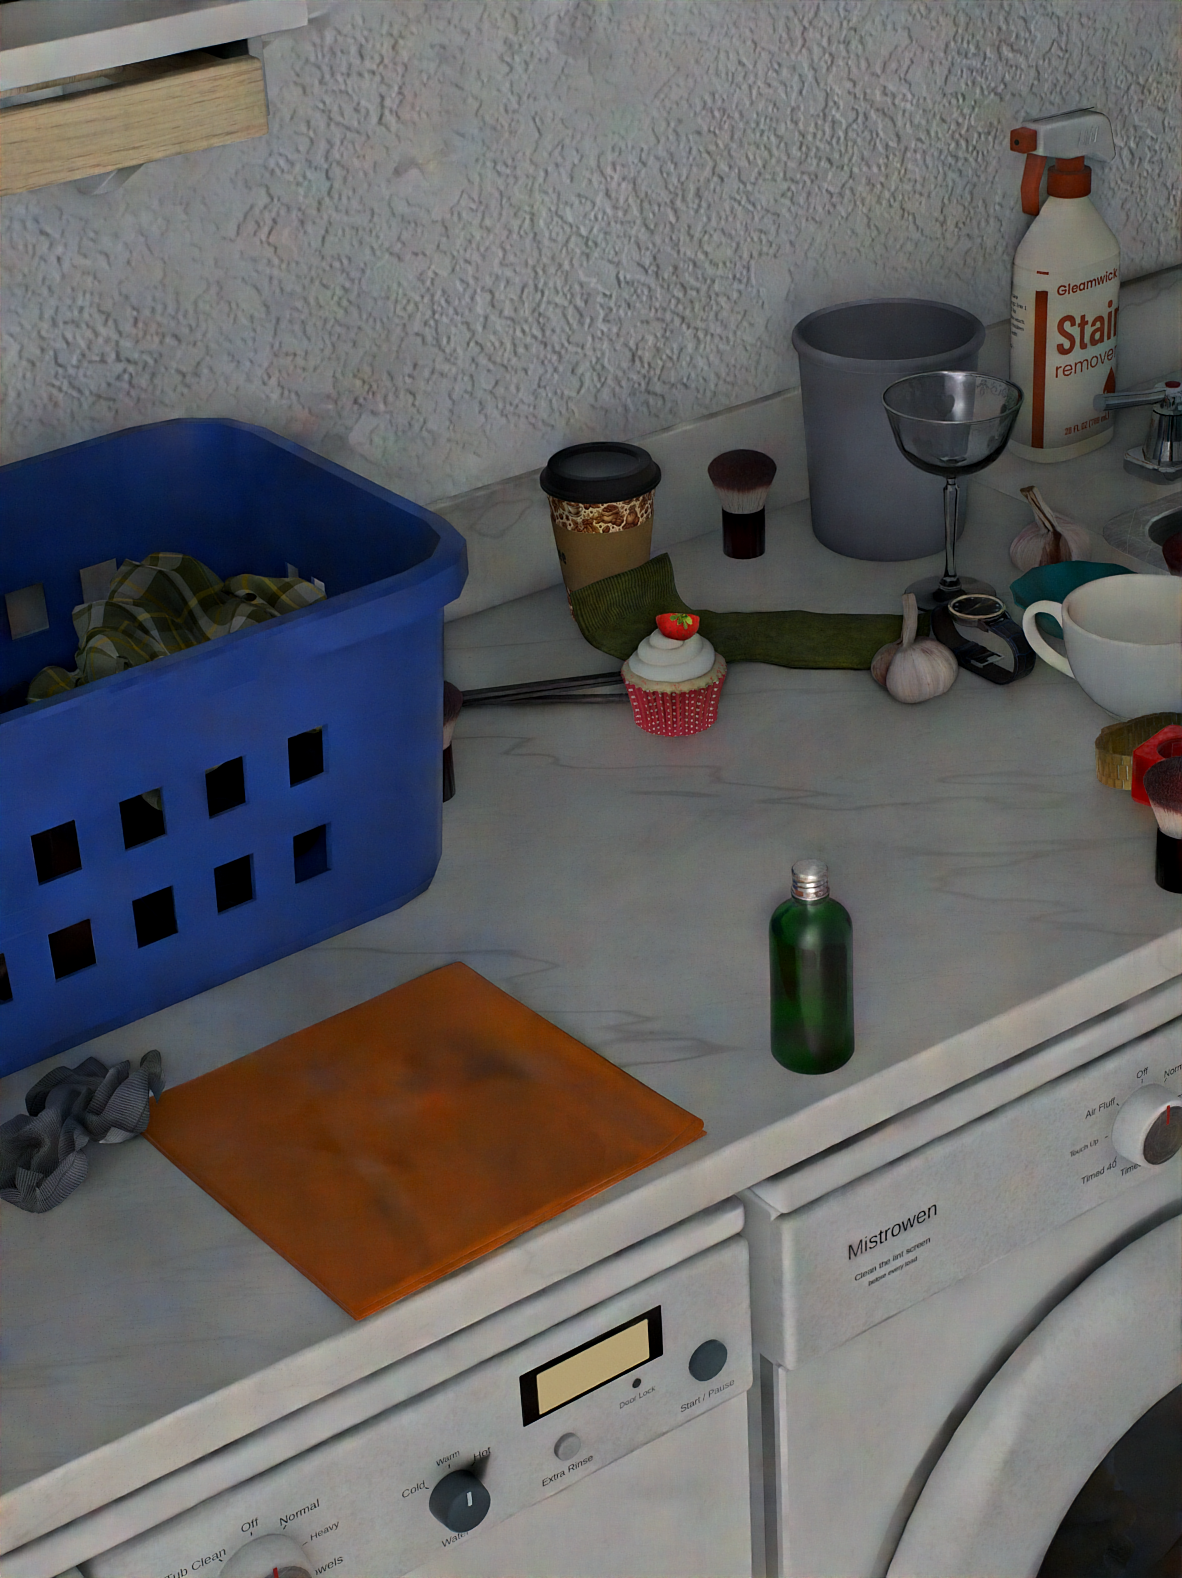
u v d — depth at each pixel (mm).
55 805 1468
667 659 1816
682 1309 1483
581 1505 1505
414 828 1639
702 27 1958
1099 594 1848
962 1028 1524
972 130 2144
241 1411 1306
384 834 1623
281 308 1842
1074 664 1805
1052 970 1570
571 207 1950
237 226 1801
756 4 1978
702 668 1819
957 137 2137
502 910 1656
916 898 1644
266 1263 1376
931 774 1774
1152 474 2152
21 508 1723
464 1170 1427
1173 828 1614
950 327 2063
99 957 1529
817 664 1906
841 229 2103
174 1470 1325
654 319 2030
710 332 2065
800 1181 1507
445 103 1858
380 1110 1477
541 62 1891
